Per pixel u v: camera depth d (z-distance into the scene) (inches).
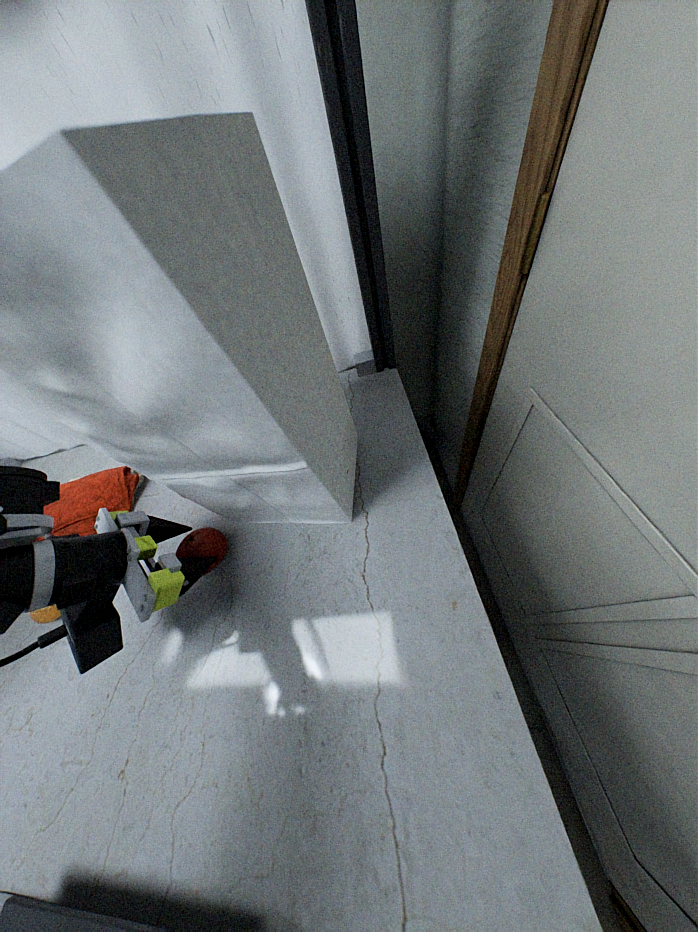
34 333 4.69
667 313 8.69
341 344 19.75
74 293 4.23
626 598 13.12
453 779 7.27
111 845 8.51
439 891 6.33
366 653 9.58
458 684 8.38
